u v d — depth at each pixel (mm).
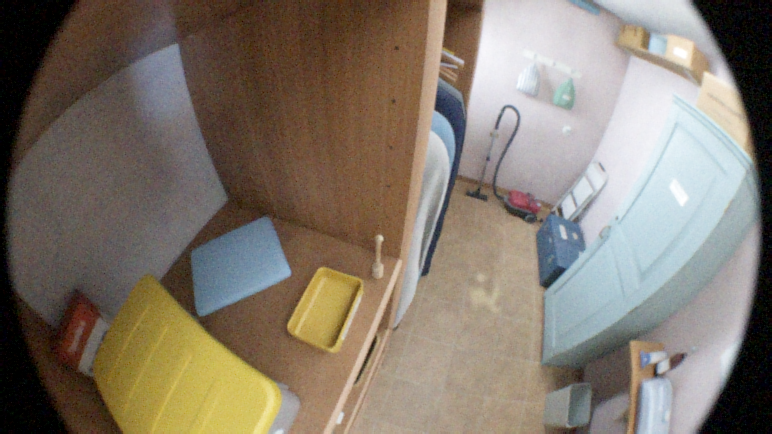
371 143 308
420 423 1143
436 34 188
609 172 1558
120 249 272
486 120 2202
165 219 387
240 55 258
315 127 318
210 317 348
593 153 1857
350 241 484
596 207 1741
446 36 899
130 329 170
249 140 381
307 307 382
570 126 1819
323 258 459
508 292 1812
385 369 1408
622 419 516
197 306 342
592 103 1534
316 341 343
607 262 990
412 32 191
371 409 1211
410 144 290
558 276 1677
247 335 338
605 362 985
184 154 398
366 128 294
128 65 169
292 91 285
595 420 741
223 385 164
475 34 840
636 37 636
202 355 181
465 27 832
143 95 242
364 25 198
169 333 187
